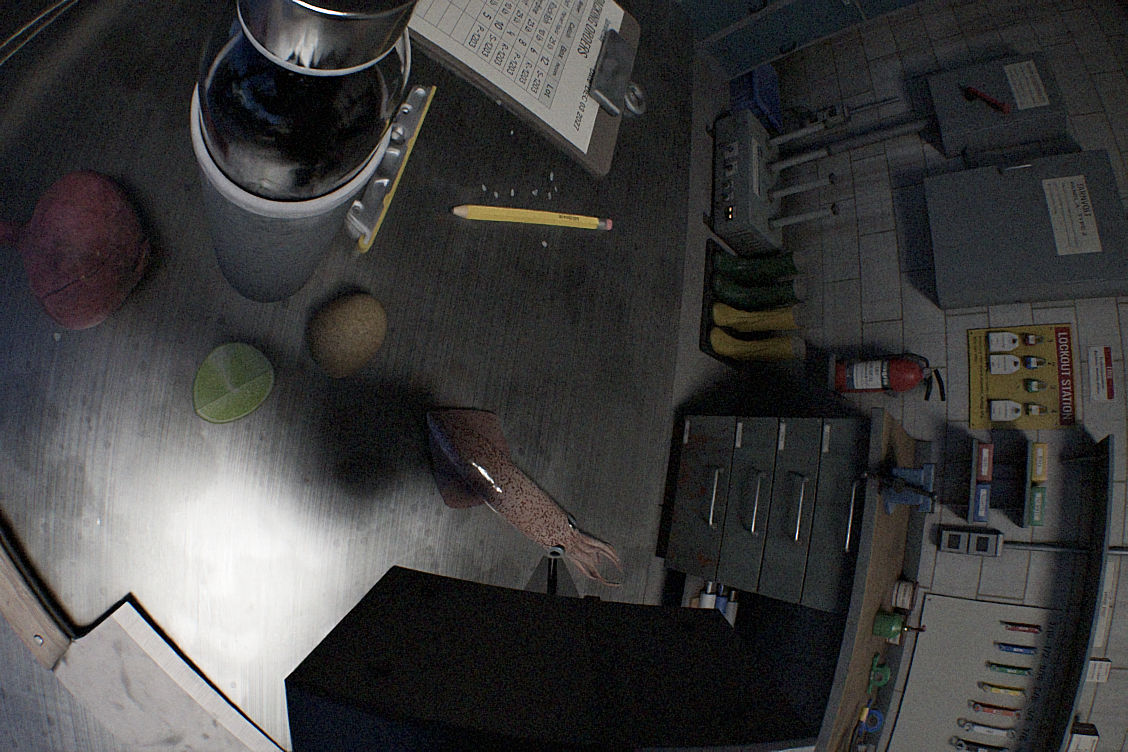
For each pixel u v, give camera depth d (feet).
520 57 1.153
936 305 4.955
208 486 0.711
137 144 0.593
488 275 1.112
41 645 0.406
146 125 0.600
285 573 0.798
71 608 0.495
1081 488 2.952
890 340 5.485
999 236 3.862
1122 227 2.385
